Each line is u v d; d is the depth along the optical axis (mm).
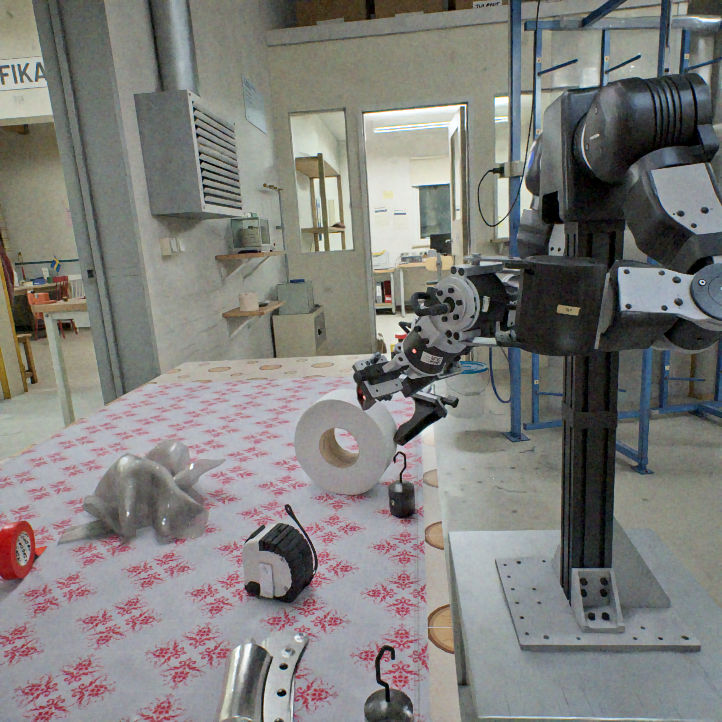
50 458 994
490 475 2458
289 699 422
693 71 7306
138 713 429
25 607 570
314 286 4340
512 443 2812
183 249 2223
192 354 2375
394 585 563
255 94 3577
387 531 668
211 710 426
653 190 532
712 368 3252
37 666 486
